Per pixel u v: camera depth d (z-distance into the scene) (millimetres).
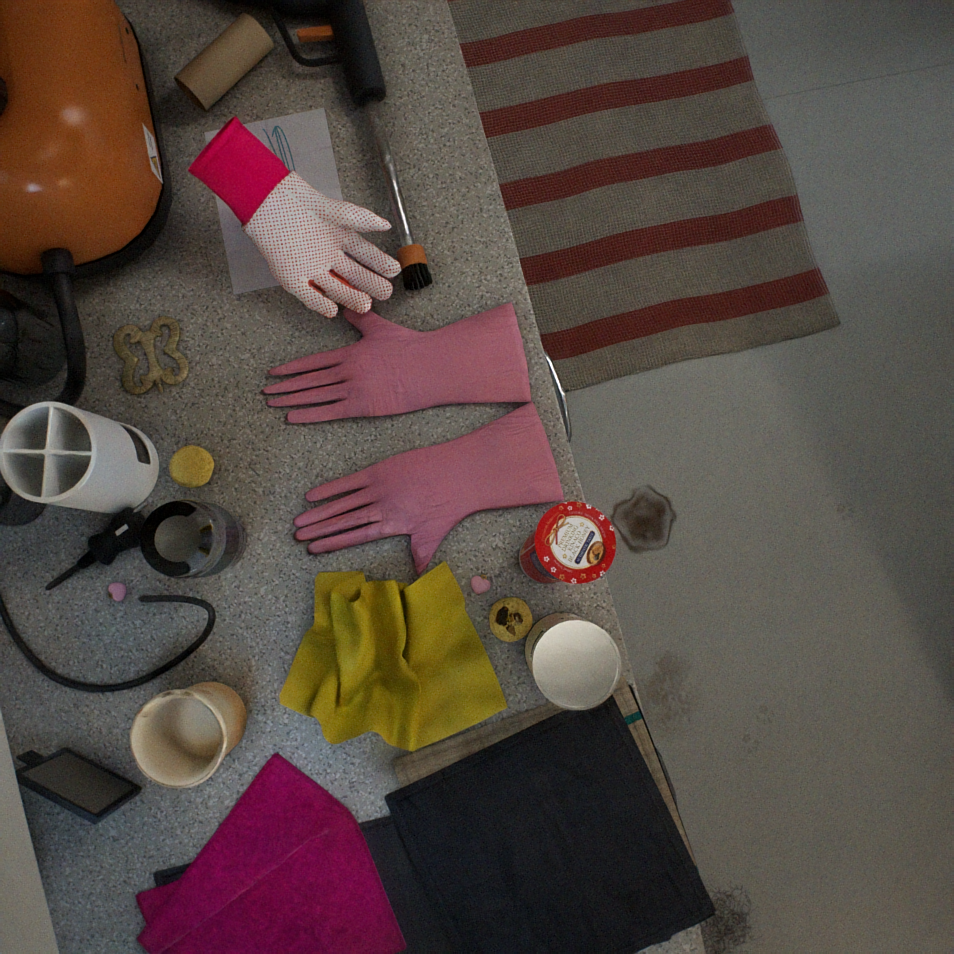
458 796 778
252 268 839
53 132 668
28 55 669
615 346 1738
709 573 1695
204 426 822
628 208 1774
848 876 1627
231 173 744
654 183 1780
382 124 831
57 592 805
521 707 791
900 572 1693
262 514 812
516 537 808
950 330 1747
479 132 853
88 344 831
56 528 812
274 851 765
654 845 772
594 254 1763
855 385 1735
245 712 785
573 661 695
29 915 226
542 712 788
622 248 1764
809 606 1687
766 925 1618
